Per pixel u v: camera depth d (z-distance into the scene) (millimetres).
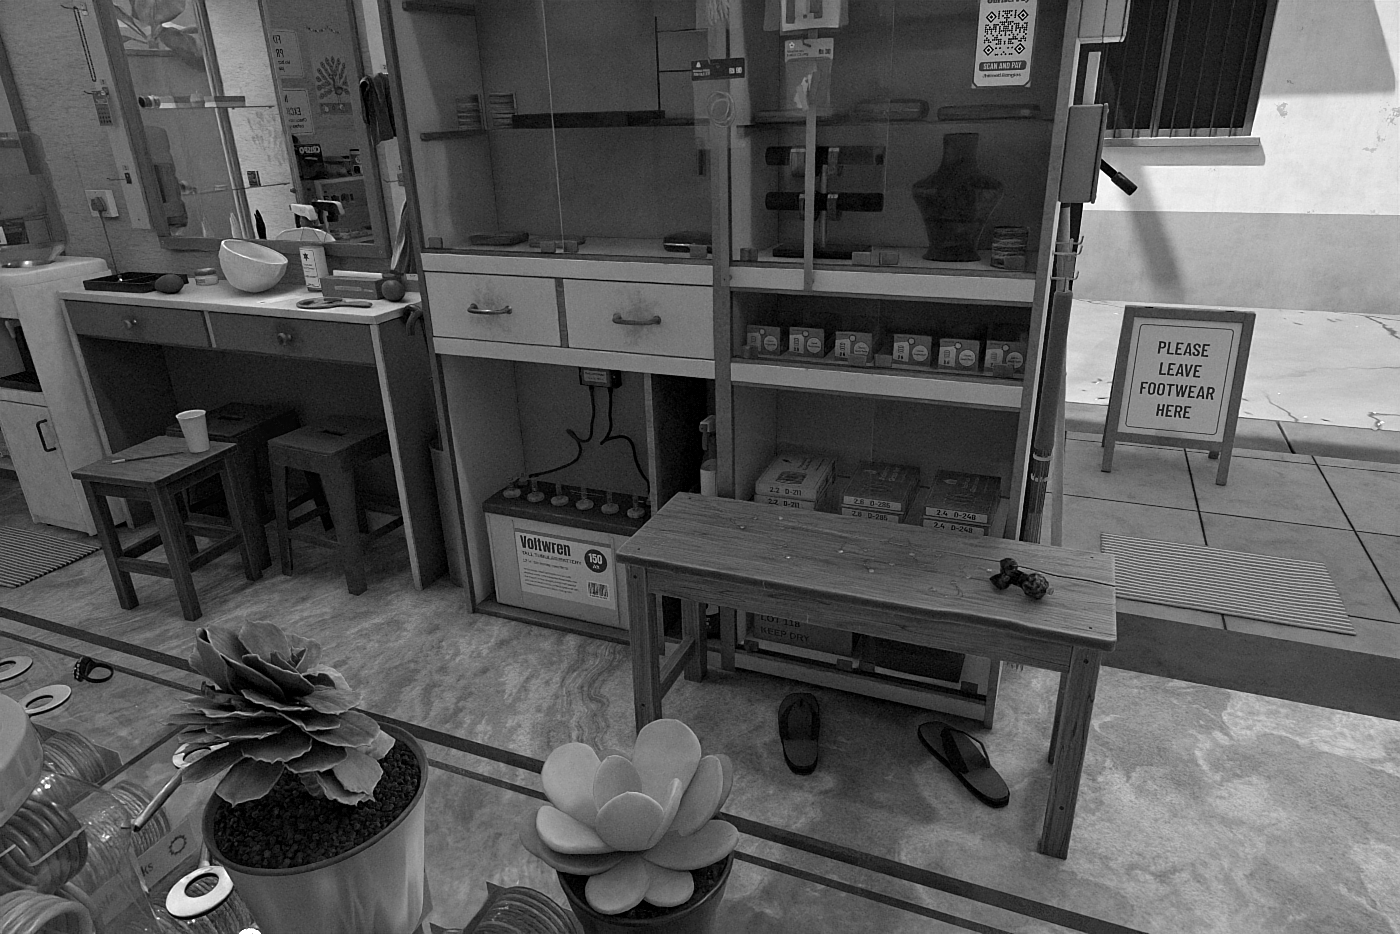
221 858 402
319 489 3081
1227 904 1598
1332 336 5114
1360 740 1984
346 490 2625
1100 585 1665
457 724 2125
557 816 413
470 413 2454
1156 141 5645
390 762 463
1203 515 3040
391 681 2292
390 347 2457
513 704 2190
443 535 2778
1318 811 1795
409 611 2608
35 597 2748
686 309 1966
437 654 2399
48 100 2983
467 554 2521
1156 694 2154
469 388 2436
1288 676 2205
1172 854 1705
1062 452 2123
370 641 2467
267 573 2848
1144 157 5745
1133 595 2559
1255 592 2562
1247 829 1757
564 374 2558
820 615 1721
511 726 2112
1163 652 2313
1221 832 1752
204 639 407
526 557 2485
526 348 2167
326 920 419
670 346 2015
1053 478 2154
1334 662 2252
